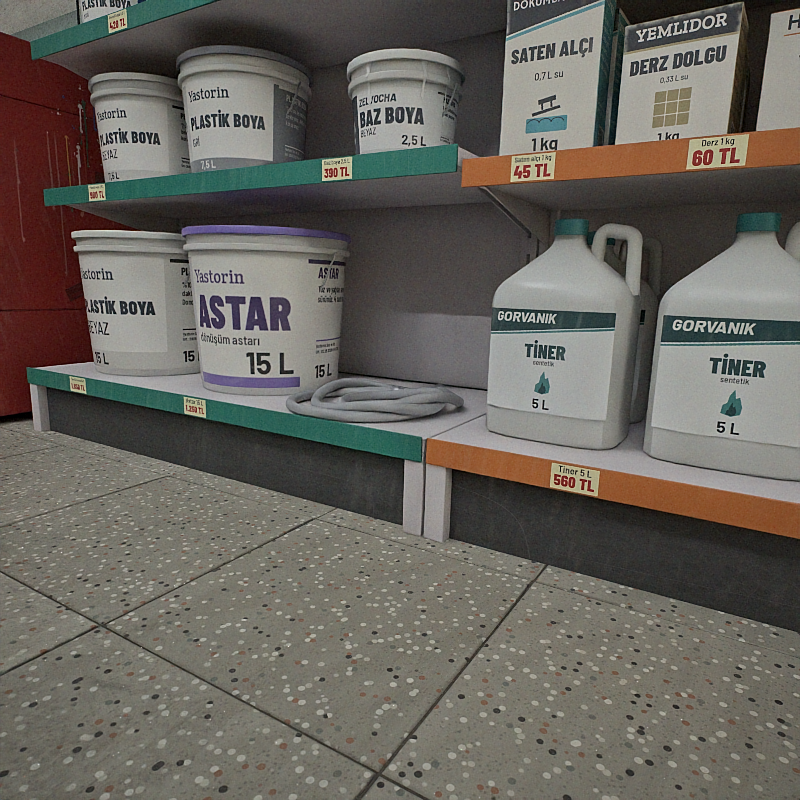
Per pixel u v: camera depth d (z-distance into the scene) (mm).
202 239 1000
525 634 588
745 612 626
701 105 646
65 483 981
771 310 621
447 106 894
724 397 655
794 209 870
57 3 1744
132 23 1043
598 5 687
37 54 1202
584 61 702
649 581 674
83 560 717
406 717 471
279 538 794
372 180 896
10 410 1361
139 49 1165
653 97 670
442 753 436
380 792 401
